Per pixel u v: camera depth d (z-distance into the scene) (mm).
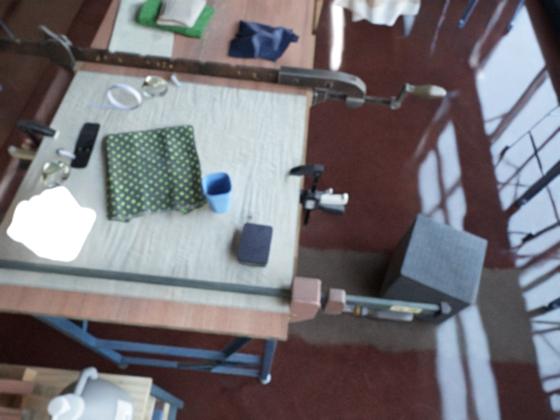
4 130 2405
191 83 1213
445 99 2757
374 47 2984
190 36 1320
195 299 887
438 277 1681
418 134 2585
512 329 1988
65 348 1822
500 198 2374
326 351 1882
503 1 3368
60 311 858
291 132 1141
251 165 1076
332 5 3207
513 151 2561
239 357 1437
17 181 2237
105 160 1056
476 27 3173
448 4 3304
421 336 1943
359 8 1636
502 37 3129
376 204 2302
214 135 1119
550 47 3101
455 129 2625
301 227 2199
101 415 918
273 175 1064
